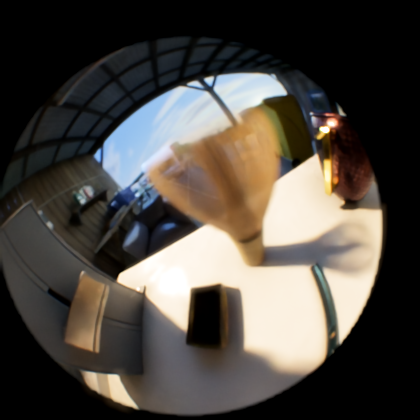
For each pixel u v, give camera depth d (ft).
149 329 0.292
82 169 3.826
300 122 1.568
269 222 0.344
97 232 3.788
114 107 2.788
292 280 0.178
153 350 0.207
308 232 0.212
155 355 0.186
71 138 1.989
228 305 0.246
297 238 0.234
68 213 2.605
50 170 1.657
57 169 2.085
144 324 0.320
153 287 0.463
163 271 0.506
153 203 4.545
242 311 0.211
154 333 0.271
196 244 0.508
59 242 0.206
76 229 2.804
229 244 0.399
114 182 6.473
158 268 0.544
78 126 1.879
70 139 1.936
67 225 2.436
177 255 0.531
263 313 0.173
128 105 3.536
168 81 2.686
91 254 3.050
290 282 0.179
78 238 2.764
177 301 0.345
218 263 0.372
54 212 1.931
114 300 0.304
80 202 3.037
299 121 1.563
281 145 3.614
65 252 0.216
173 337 0.235
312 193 0.255
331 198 0.168
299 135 2.173
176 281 0.419
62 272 0.172
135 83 1.651
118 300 0.319
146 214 4.503
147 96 3.141
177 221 3.738
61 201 2.334
